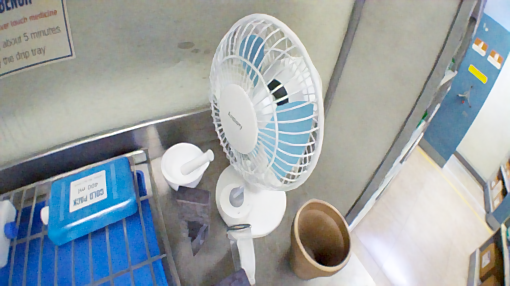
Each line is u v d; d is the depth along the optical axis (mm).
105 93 327
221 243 361
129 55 322
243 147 264
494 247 1096
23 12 174
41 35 208
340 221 331
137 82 357
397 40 507
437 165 2501
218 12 379
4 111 207
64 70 259
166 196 399
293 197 468
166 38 348
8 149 235
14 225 182
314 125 878
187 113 450
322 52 636
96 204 240
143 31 315
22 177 263
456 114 2145
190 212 295
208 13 368
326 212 349
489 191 2123
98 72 300
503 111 1997
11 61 188
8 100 207
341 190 813
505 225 1068
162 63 369
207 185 442
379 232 1509
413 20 450
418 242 1485
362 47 617
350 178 763
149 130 410
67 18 225
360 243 1413
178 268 312
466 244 1523
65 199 228
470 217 1836
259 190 403
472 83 1866
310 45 585
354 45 642
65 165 320
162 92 402
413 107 504
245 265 276
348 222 788
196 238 301
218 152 517
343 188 802
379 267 1288
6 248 160
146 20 309
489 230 1721
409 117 513
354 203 761
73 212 221
